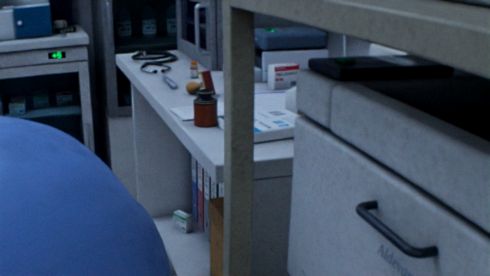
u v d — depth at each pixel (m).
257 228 1.002
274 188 0.980
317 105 0.578
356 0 0.391
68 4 2.958
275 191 0.982
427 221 0.410
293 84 1.429
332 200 0.568
